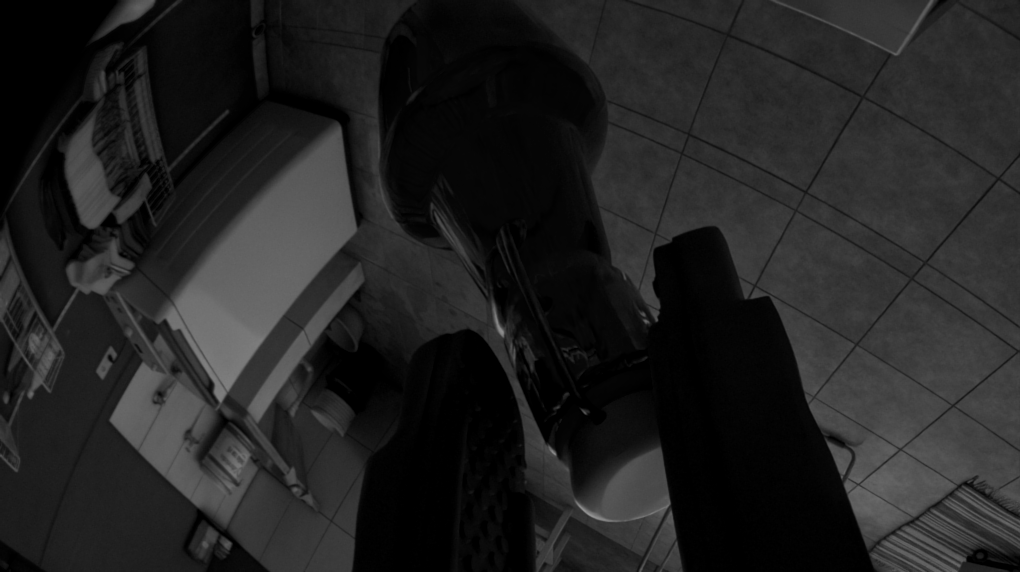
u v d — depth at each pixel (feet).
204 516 7.120
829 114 3.595
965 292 4.540
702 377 0.242
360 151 4.934
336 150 4.564
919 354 5.309
